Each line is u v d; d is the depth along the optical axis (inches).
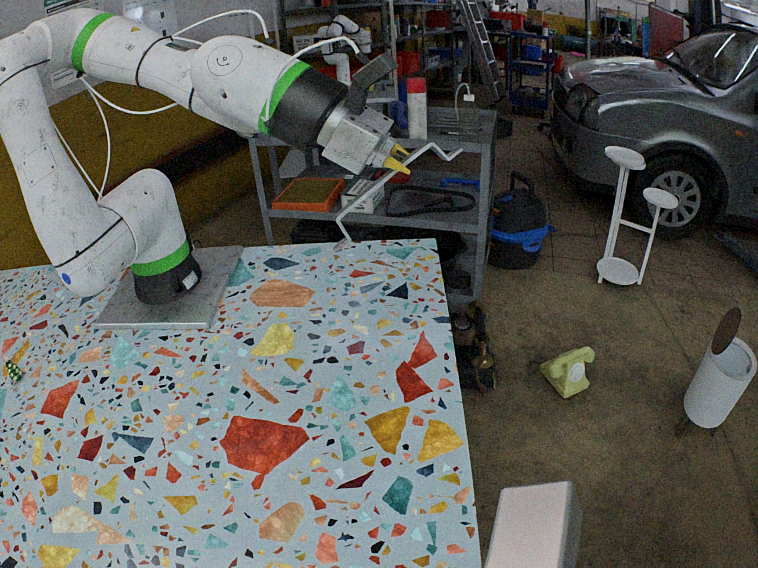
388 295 34.11
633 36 353.25
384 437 24.00
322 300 34.06
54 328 32.73
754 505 41.26
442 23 196.28
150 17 82.58
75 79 71.88
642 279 88.69
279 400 26.44
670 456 53.51
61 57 21.34
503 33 222.42
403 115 67.80
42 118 20.35
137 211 28.16
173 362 29.28
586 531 47.03
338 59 100.20
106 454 22.68
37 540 16.56
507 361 73.29
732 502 43.49
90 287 25.18
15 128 18.92
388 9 176.66
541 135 168.04
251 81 18.60
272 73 18.63
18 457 21.36
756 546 35.09
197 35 98.15
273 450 23.50
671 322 76.93
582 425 61.12
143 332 31.97
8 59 16.51
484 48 202.00
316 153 131.62
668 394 63.07
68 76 69.85
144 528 18.89
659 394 63.42
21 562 14.77
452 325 81.38
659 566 39.68
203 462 22.74
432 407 25.49
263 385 27.46
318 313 32.87
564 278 90.68
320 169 88.48
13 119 18.56
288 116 19.28
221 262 38.14
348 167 20.50
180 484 21.44
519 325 80.15
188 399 26.55
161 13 84.86
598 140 92.80
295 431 24.55
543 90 201.35
